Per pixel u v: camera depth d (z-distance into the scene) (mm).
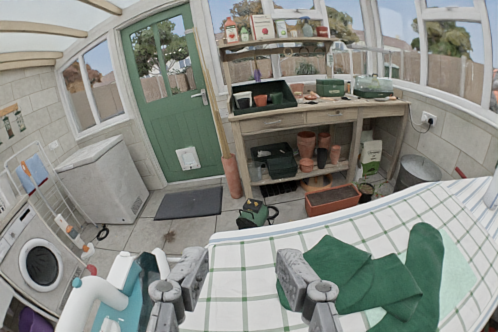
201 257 74
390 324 94
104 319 102
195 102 1648
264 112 1068
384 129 1506
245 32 1121
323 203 1239
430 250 145
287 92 1240
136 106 1586
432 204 218
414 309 89
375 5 955
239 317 163
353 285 160
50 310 394
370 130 1586
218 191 1832
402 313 94
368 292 142
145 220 1573
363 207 282
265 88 1380
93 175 1181
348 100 1132
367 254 186
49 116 1157
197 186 1991
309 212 1295
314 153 1677
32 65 717
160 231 1424
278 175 1383
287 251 80
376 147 1461
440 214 190
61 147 1373
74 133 1607
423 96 861
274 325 148
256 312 168
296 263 68
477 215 127
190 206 1679
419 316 79
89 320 569
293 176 1395
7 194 402
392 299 117
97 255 1152
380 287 140
